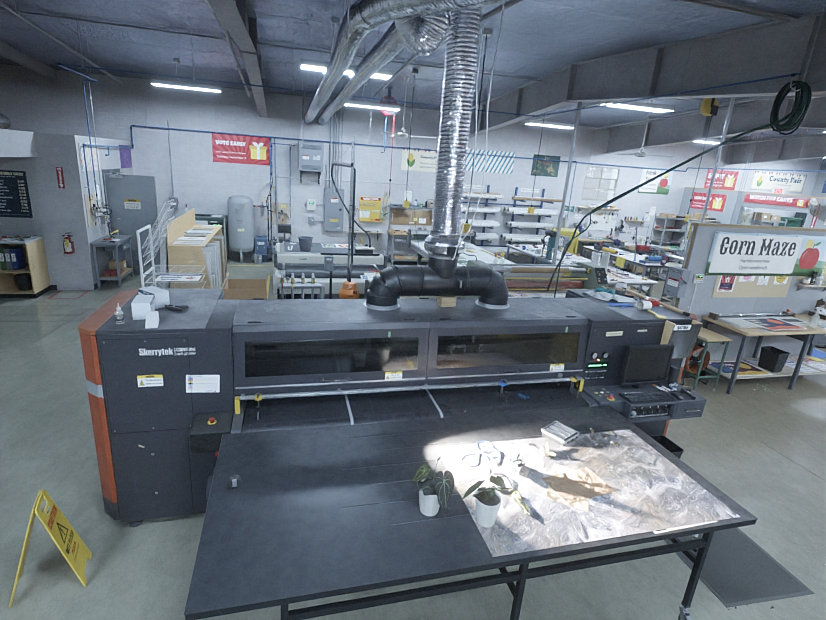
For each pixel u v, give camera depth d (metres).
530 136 13.138
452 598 2.951
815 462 4.746
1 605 2.701
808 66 4.237
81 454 4.060
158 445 3.160
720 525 2.460
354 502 2.432
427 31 3.073
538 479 2.721
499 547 2.206
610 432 3.286
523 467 2.694
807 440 5.160
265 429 3.053
